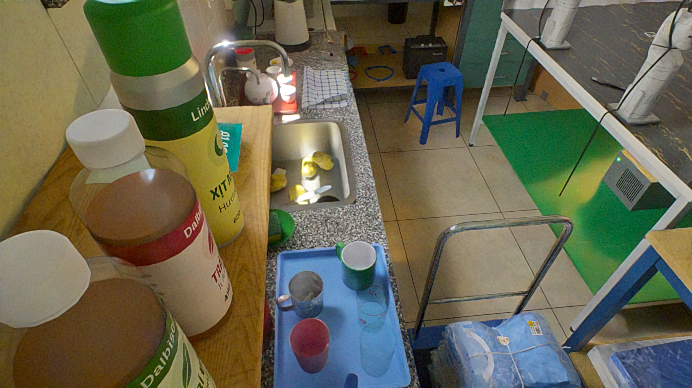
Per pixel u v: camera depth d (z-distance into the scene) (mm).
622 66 1642
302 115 1430
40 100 490
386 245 1012
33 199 458
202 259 280
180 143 310
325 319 862
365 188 1161
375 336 835
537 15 2030
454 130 2792
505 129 2416
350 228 1051
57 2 514
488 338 1160
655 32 1880
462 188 2372
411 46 2741
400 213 2225
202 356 330
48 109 504
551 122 2471
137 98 280
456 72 2465
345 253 902
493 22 2608
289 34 1738
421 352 1512
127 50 258
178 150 313
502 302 1833
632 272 1159
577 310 1807
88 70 602
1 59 435
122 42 254
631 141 1313
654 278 1666
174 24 267
